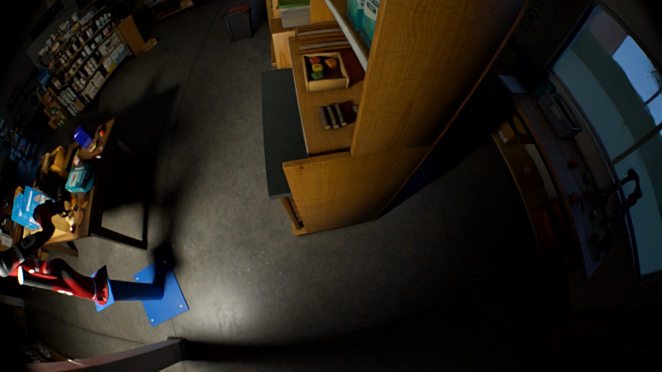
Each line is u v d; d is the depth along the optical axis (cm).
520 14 23.5
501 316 139.0
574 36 87.3
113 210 148.6
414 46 32.0
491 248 163.7
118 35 195.5
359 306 142.2
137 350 71.5
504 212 178.3
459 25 27.7
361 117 48.9
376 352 128.5
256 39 258.4
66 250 103.2
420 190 180.5
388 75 38.1
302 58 80.5
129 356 58.4
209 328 124.5
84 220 77.3
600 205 100.1
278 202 168.1
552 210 167.1
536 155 180.9
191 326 122.5
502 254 161.8
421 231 166.7
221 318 129.2
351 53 91.4
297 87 79.6
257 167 178.4
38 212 35.2
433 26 28.1
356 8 38.5
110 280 78.5
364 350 128.9
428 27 28.3
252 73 225.6
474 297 146.5
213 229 155.1
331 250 156.9
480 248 163.3
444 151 198.8
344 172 74.2
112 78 233.6
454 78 40.9
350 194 96.0
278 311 136.5
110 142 108.8
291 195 88.0
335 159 64.7
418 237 164.7
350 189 90.4
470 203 179.3
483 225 171.8
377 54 32.9
